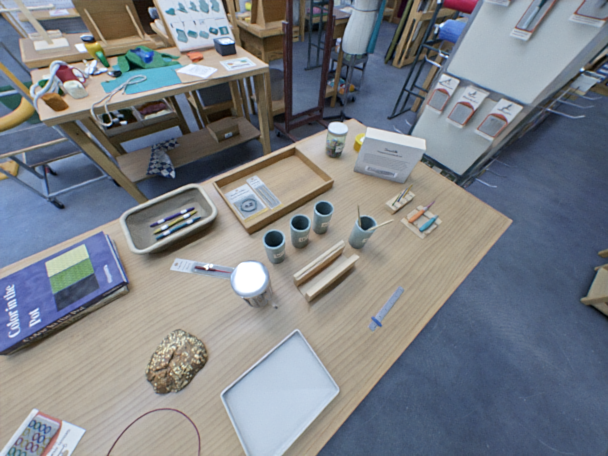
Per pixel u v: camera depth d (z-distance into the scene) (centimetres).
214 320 47.9
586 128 284.1
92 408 38.7
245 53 148.7
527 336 133.1
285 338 45.0
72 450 35.5
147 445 36.4
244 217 63.7
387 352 46.0
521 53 60.5
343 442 102.0
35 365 41.8
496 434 106.3
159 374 38.9
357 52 191.0
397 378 117.4
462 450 102.5
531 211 193.5
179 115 184.9
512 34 59.0
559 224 186.4
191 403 39.7
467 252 61.3
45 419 37.4
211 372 42.5
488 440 104.9
